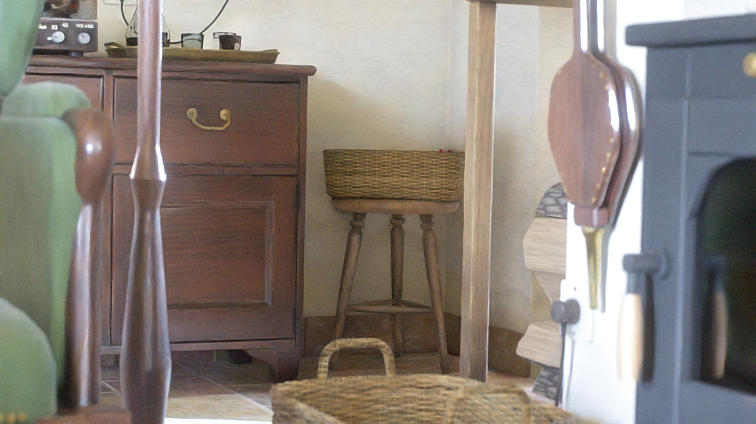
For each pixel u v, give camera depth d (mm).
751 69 1434
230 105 3605
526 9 3899
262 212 3663
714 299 1673
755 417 1441
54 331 1786
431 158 3841
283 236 3678
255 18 4044
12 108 1983
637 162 2123
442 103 4283
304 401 2327
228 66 3577
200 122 3577
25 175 1872
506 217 3996
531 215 3879
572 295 2259
